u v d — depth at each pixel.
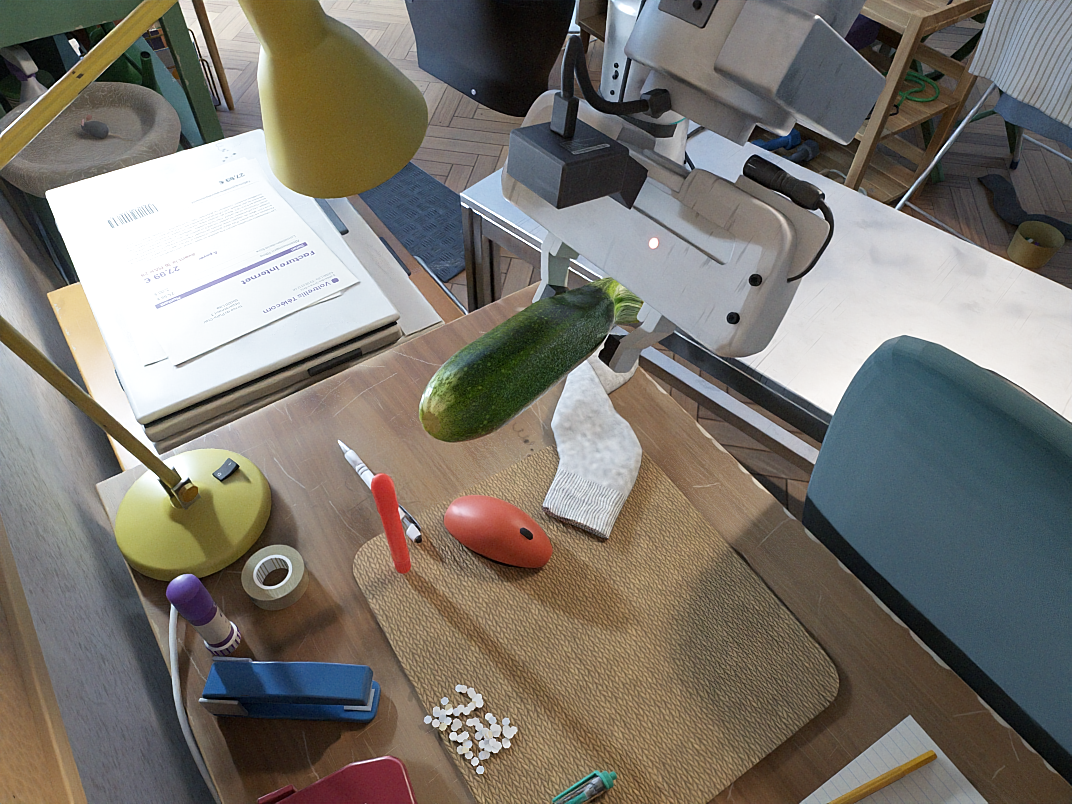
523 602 0.611
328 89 0.511
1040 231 2.041
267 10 0.466
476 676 0.573
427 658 0.581
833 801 0.522
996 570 0.538
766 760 0.543
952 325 0.926
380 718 0.555
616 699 0.565
